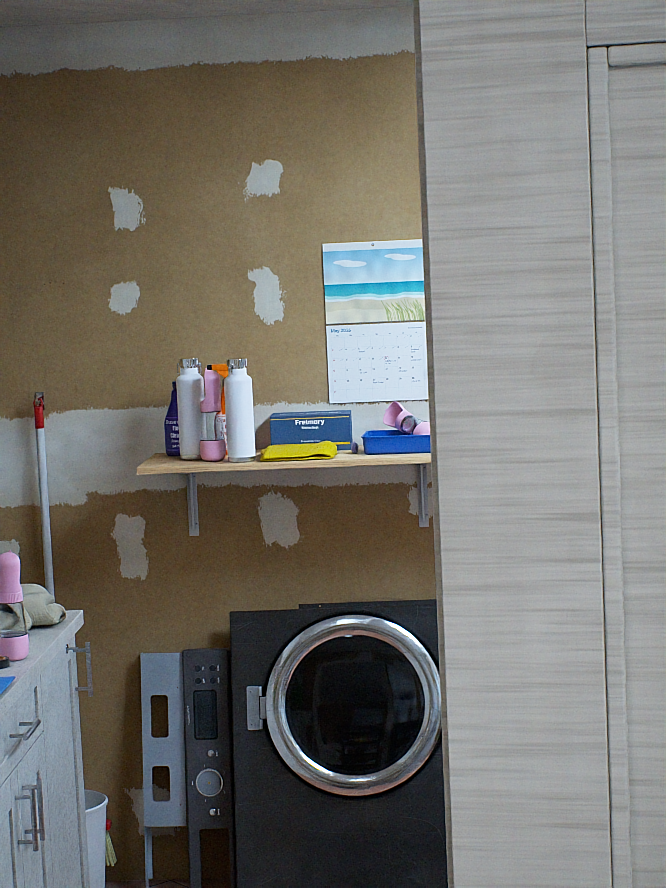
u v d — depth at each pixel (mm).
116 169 5273
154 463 5091
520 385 1221
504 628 1242
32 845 4310
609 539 1224
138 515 5376
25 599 4630
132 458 5359
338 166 5244
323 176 5249
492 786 1256
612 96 1199
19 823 4150
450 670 1253
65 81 5253
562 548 1227
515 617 1239
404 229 5254
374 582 5366
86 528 5387
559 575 1230
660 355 1211
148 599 5401
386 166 5238
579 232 1202
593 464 1217
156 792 5461
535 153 1202
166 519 5373
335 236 5265
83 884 4875
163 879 5488
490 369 1224
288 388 5317
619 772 1240
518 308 1216
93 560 5396
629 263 1208
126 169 5271
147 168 5268
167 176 5268
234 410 5003
